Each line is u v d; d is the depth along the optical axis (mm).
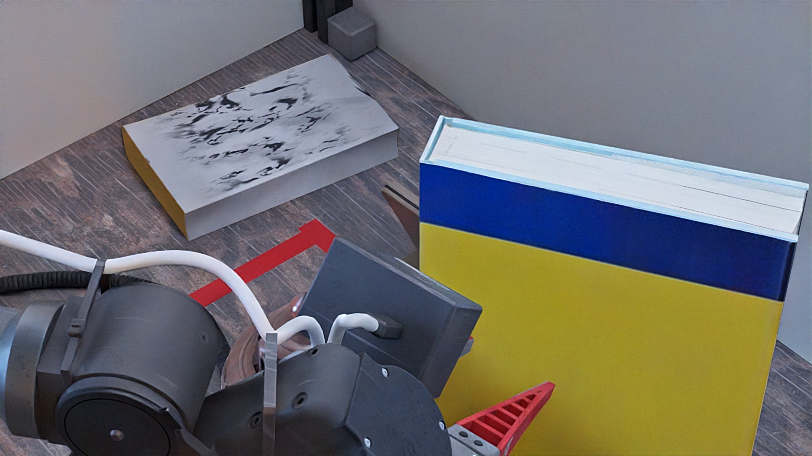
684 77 1121
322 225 1251
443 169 938
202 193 1235
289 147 1270
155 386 671
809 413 1125
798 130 1060
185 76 1358
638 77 1158
